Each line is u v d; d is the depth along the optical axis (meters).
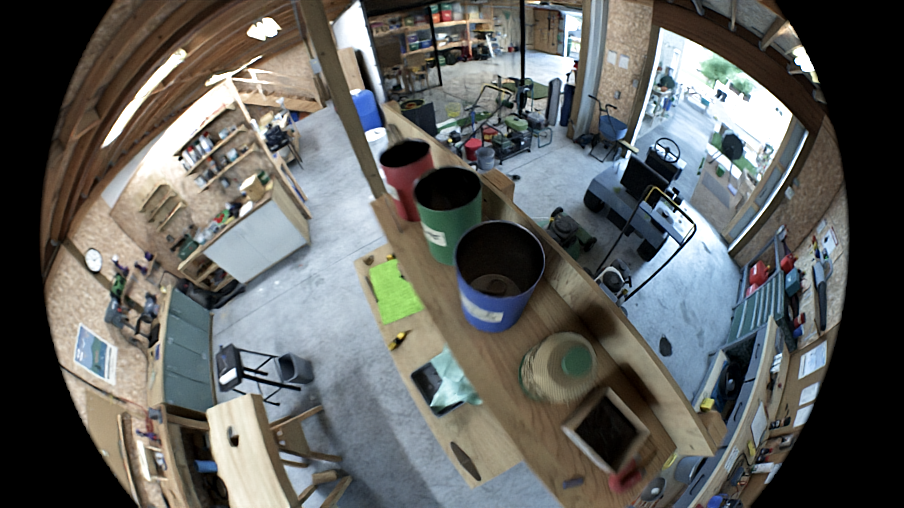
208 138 1.388
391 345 0.915
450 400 0.747
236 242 1.906
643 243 1.712
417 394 0.797
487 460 0.598
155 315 1.134
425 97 5.105
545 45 8.581
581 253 2.055
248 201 1.932
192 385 1.117
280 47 4.381
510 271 0.355
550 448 0.208
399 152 0.451
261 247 2.152
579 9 4.107
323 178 3.471
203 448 0.757
